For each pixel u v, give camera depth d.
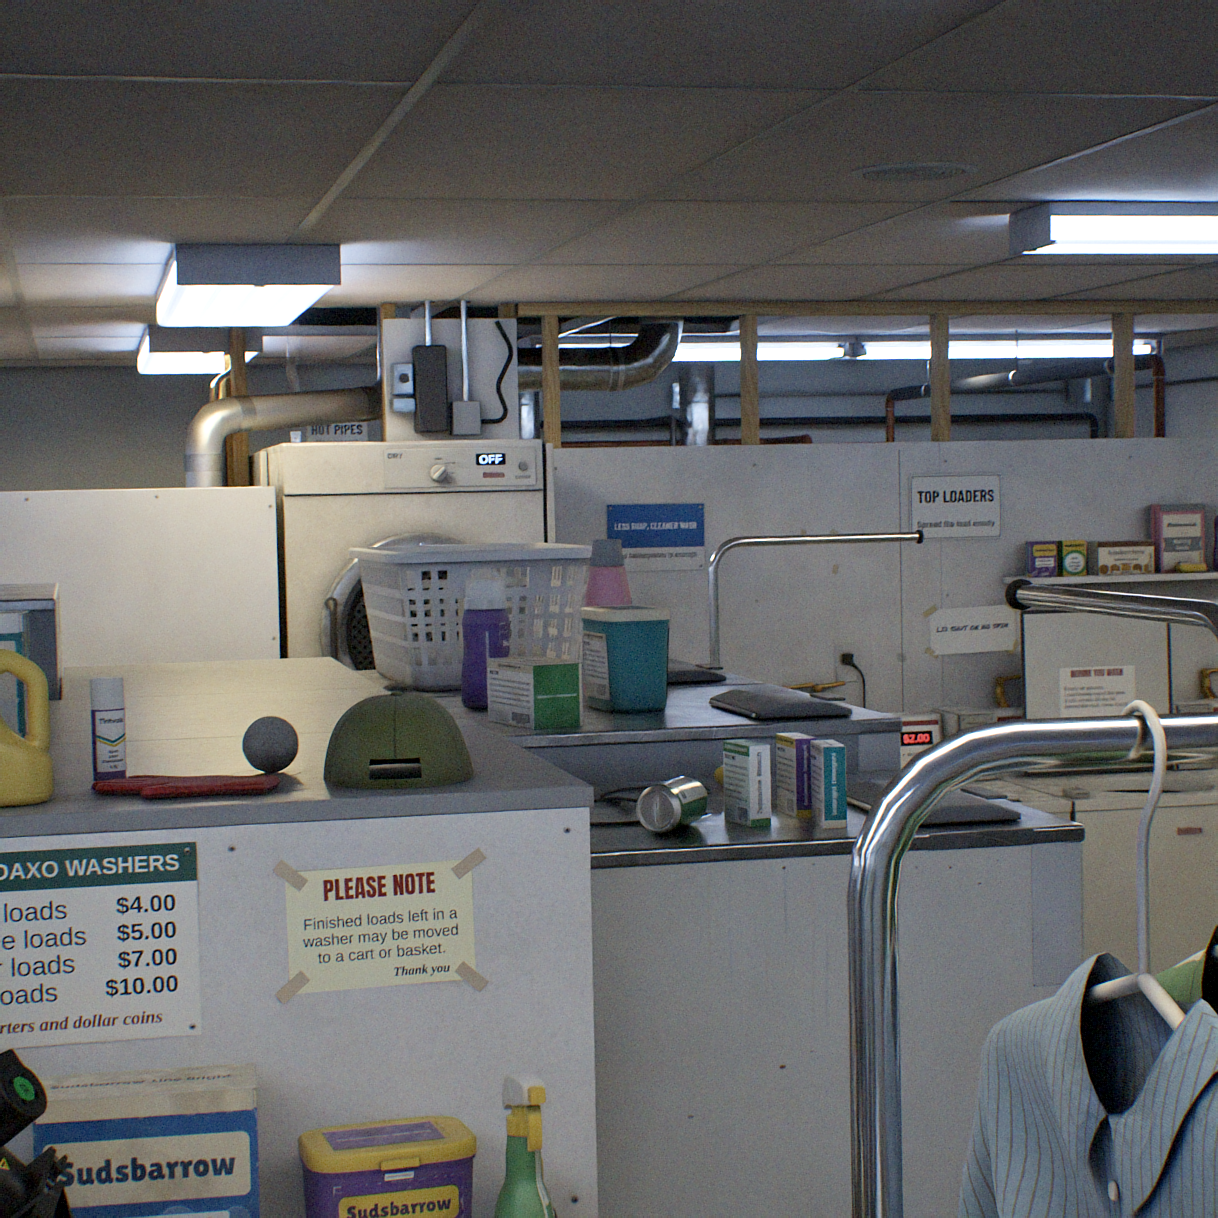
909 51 3.007
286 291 5.283
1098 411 10.461
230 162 3.851
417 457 5.982
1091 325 8.323
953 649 7.082
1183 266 6.114
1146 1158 1.064
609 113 3.436
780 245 5.355
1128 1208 1.086
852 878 1.089
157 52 2.903
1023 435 10.386
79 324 7.250
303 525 5.935
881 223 4.934
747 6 2.702
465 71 3.078
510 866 2.698
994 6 2.730
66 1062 2.594
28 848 2.575
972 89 3.306
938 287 6.577
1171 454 7.220
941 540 7.064
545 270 5.828
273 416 6.556
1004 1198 1.274
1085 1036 1.233
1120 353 7.190
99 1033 2.597
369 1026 2.669
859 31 2.866
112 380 9.493
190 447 6.399
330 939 2.652
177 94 3.205
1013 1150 1.281
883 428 10.238
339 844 2.652
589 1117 2.731
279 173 3.997
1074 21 2.831
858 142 3.778
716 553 5.546
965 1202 1.340
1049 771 6.801
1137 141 3.856
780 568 6.954
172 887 2.608
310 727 3.486
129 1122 2.464
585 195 4.380
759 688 4.040
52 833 2.581
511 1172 2.451
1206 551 7.260
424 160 3.876
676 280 6.181
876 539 5.662
